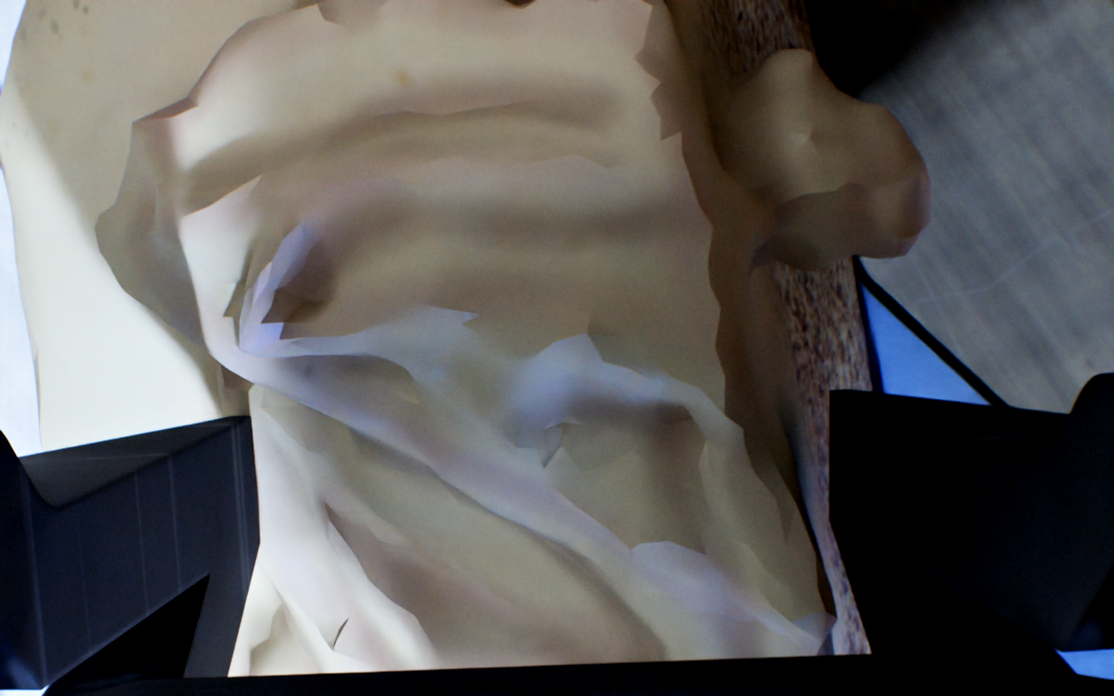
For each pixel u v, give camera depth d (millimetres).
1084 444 145
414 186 181
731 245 181
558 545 194
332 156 184
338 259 186
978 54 223
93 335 219
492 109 182
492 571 205
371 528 209
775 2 214
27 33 213
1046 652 185
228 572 202
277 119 188
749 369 180
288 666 222
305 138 187
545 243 181
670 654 192
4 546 148
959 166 227
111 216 201
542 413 184
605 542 189
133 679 188
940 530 177
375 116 186
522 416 184
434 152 181
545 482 187
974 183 228
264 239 186
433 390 188
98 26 207
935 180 228
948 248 231
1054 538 151
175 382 219
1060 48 221
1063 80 222
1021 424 177
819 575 181
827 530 215
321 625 215
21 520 151
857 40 225
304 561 215
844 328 223
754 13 208
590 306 180
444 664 206
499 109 182
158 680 98
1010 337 232
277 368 195
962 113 225
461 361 185
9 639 148
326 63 187
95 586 166
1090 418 143
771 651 189
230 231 189
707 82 190
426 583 208
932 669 95
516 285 181
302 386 195
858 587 202
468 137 181
